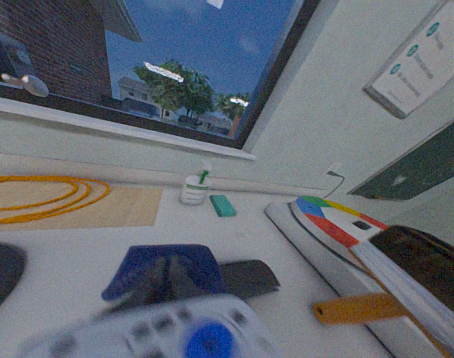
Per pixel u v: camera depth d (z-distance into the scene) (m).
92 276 0.190
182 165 0.462
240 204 0.499
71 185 0.359
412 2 0.296
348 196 0.990
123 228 0.277
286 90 0.370
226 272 0.215
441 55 0.389
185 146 0.391
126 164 0.413
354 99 0.434
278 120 0.425
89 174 0.390
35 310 0.150
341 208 0.459
